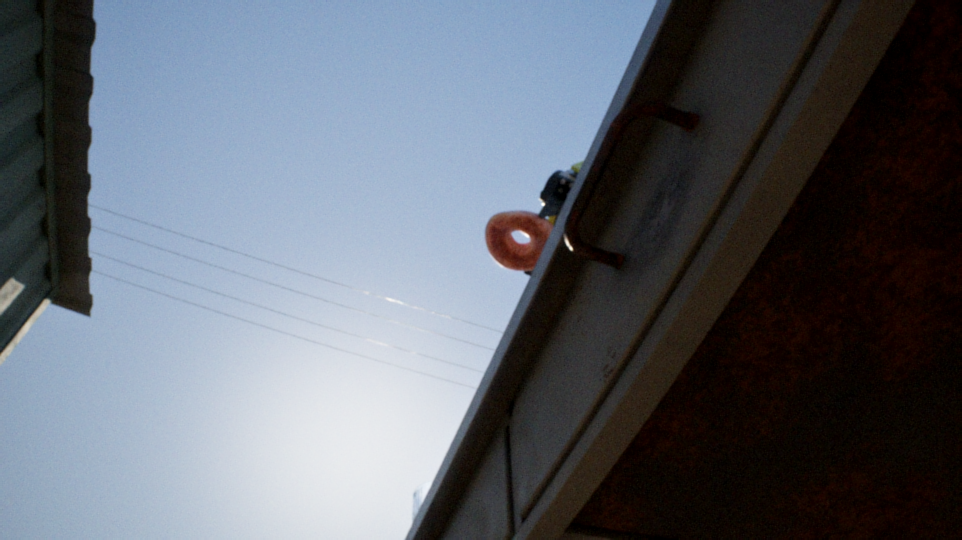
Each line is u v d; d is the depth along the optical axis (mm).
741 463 481
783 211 328
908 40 296
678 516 520
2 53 1630
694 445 467
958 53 299
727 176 343
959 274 379
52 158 2094
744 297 389
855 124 323
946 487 512
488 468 635
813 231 362
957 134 324
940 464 492
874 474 496
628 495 501
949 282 383
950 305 394
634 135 506
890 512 530
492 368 629
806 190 346
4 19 1619
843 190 346
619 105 472
